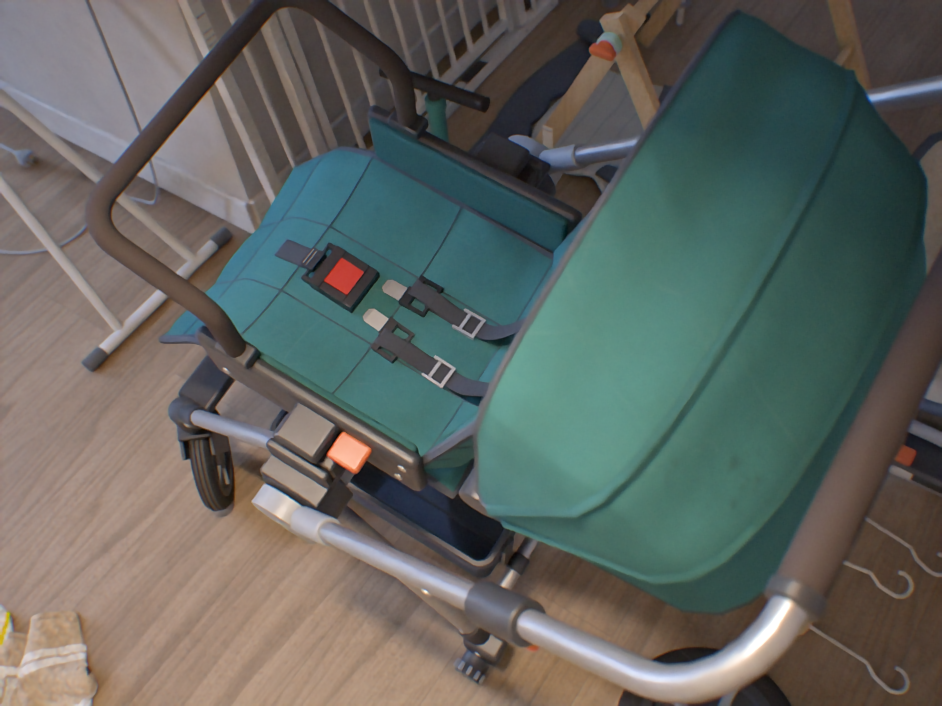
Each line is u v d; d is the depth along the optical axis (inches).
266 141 75.18
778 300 24.61
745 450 24.65
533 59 88.94
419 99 81.83
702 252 24.35
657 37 89.35
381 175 46.43
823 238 25.47
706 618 58.57
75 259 79.21
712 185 24.91
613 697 56.38
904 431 23.58
